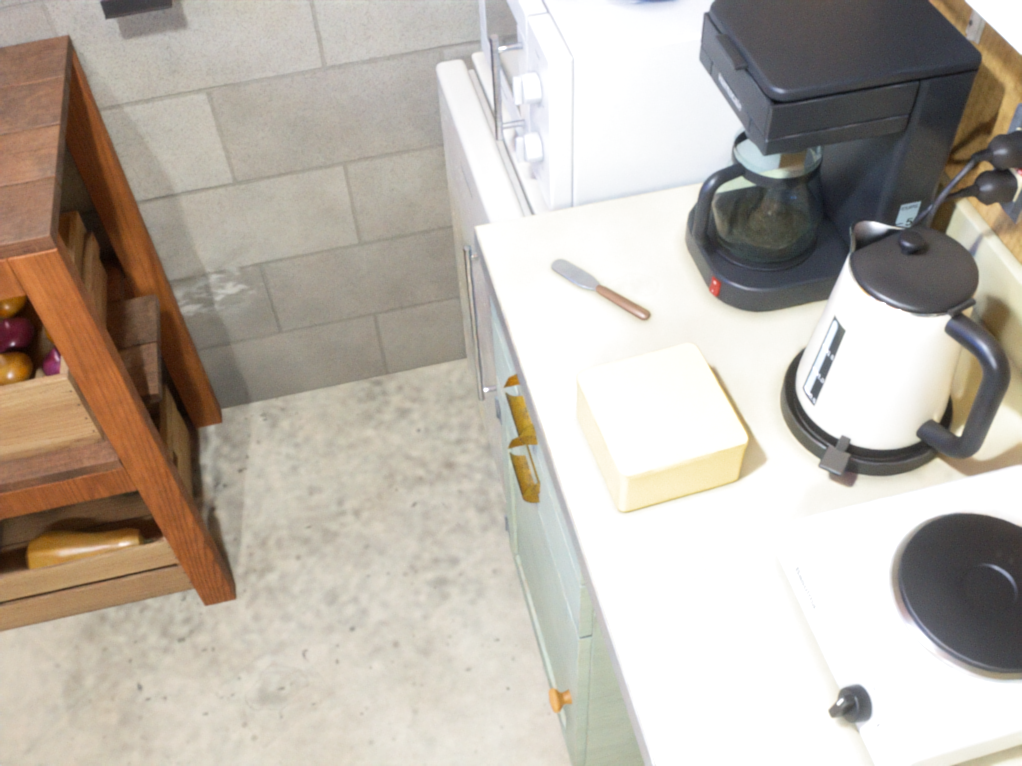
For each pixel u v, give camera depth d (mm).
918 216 1030
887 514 948
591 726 1499
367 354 2292
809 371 1044
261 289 2073
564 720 1663
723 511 1031
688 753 875
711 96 1307
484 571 2017
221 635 1952
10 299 1773
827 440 1055
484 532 2075
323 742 1808
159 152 1778
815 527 943
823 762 864
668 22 1254
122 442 1579
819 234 1226
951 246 947
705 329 1191
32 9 1535
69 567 1866
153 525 2111
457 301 2234
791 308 1207
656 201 1341
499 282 1257
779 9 1049
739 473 1045
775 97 966
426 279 2162
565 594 1300
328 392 2332
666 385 1049
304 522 2109
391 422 2268
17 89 1479
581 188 1373
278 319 2147
